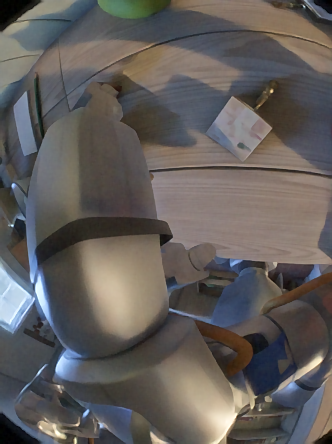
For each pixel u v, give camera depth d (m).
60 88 0.137
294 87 0.079
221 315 0.318
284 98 0.091
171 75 0.111
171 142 0.160
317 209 0.141
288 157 0.125
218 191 0.179
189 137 0.150
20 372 0.560
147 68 0.109
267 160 0.136
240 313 0.277
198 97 0.120
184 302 1.784
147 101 0.135
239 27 0.055
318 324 0.053
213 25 0.061
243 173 0.155
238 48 0.073
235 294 0.335
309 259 0.187
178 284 0.074
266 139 0.124
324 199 0.131
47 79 0.124
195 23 0.062
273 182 0.148
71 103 0.153
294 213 0.158
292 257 0.198
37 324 1.076
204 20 0.058
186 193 0.196
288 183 0.141
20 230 0.812
